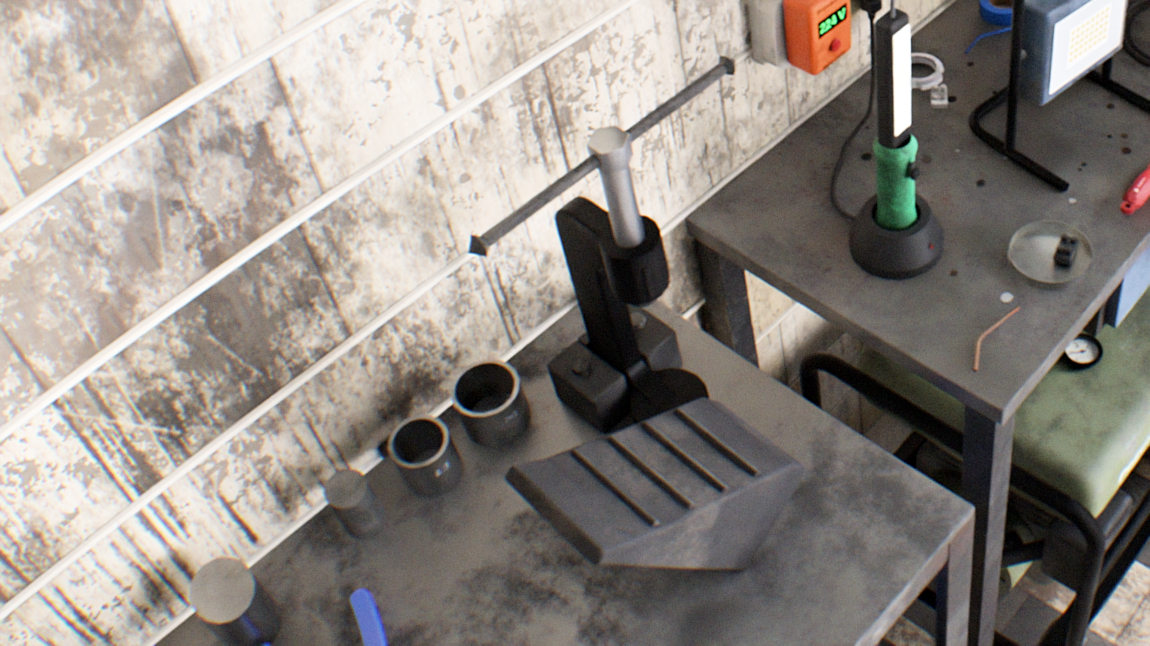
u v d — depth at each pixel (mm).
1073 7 1217
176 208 717
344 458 921
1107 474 1339
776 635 825
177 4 677
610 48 1045
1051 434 1372
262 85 753
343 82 813
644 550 741
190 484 781
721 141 1234
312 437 883
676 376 982
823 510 917
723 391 1011
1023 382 1062
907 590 867
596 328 952
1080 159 1305
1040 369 1079
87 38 625
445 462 895
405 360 952
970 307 1134
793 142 1320
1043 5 1204
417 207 913
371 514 855
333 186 833
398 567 844
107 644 726
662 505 774
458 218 956
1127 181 1278
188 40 691
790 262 1176
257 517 850
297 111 785
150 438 738
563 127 1028
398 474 916
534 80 979
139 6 652
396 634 795
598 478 777
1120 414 1395
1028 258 1185
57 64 610
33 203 616
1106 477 1337
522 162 999
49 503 662
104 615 720
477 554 862
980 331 1110
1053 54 1225
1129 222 1228
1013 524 1507
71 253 650
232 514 825
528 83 975
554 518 724
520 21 943
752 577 865
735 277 1272
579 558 868
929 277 1164
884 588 862
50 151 620
